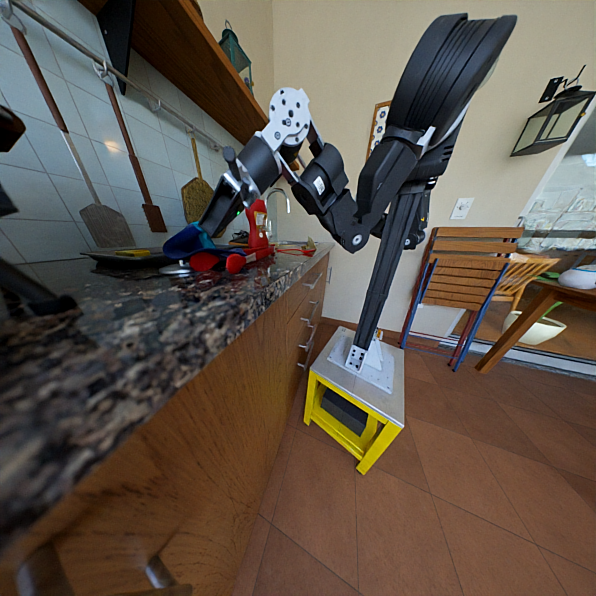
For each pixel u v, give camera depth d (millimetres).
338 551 434
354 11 730
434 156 259
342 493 539
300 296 483
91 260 323
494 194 805
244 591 380
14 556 57
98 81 331
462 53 150
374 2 697
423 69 167
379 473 586
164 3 296
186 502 145
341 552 432
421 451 647
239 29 656
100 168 359
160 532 121
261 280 180
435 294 978
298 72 902
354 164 988
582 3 526
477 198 836
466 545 439
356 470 595
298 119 173
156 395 68
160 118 450
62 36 265
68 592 55
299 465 609
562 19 551
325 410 680
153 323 91
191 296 132
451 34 154
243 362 209
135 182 424
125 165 398
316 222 1236
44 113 280
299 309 501
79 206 339
